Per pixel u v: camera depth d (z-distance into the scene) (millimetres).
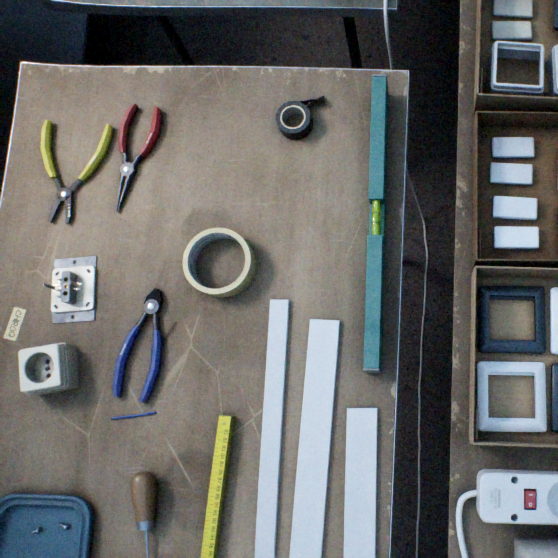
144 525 670
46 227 754
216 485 686
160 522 690
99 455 703
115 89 789
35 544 682
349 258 749
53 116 781
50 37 1406
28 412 711
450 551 621
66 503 685
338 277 745
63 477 698
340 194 764
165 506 694
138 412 713
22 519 687
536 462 638
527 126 701
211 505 682
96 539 686
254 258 741
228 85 790
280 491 698
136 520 669
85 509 679
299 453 700
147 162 770
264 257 748
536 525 626
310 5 847
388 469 703
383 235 724
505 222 681
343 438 709
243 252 749
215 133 778
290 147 775
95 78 792
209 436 709
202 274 744
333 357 721
